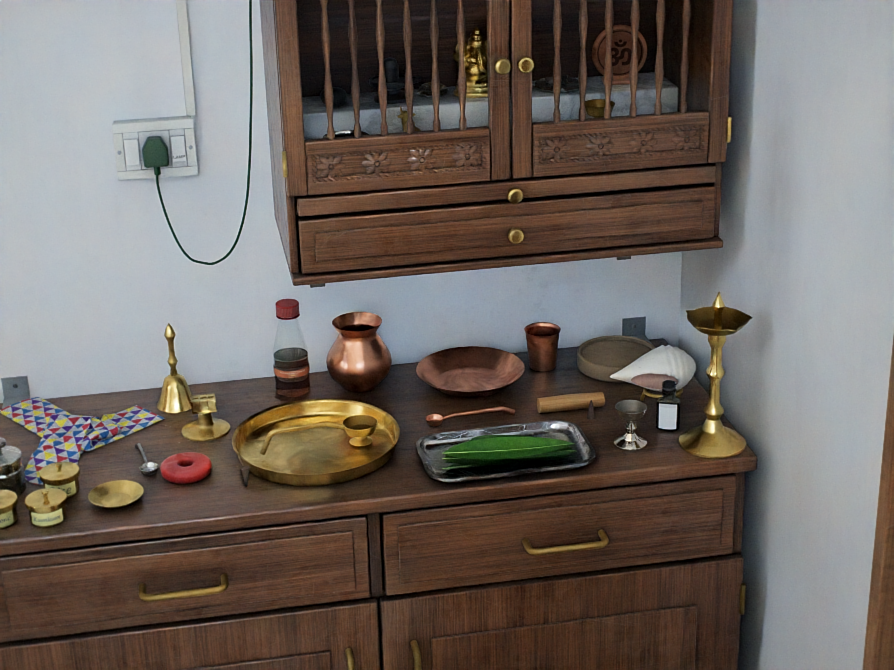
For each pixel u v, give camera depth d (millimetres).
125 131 2361
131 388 2552
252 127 2426
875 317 1921
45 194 2407
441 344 2623
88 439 2343
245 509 2175
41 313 2477
